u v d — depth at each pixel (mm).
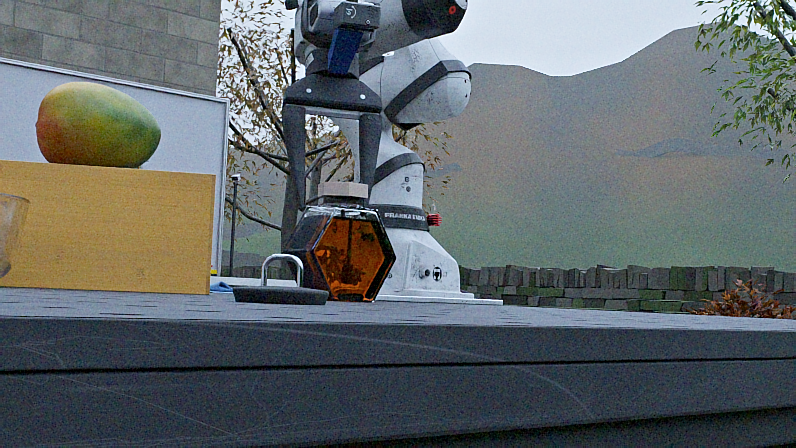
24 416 207
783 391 413
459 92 1452
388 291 1426
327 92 1055
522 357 307
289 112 1040
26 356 207
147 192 1159
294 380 252
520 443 321
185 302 489
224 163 5232
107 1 4919
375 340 268
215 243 5205
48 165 1135
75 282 1134
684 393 365
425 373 281
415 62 1453
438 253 1494
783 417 431
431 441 295
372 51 1188
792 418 437
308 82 1053
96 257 1141
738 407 390
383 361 270
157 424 227
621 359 340
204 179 1176
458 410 289
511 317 449
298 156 1026
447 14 1127
